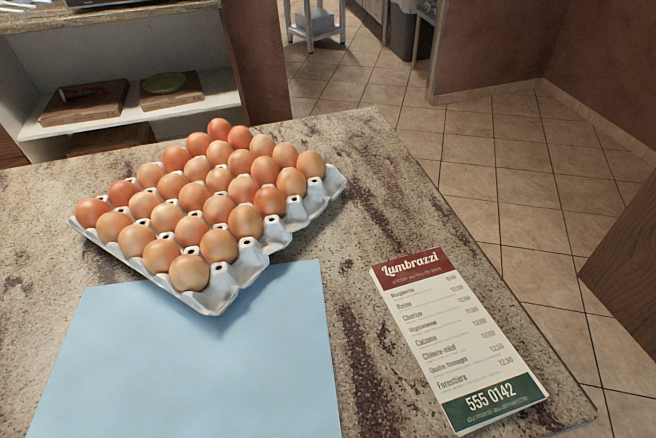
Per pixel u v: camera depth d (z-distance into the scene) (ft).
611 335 4.572
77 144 5.935
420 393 1.242
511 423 1.170
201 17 6.035
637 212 4.122
